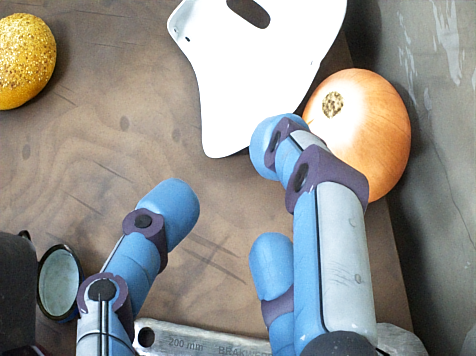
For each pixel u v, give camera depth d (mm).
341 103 314
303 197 133
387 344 322
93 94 397
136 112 393
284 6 382
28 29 377
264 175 191
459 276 329
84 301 156
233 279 349
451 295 341
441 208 351
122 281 163
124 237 182
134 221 187
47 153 375
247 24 390
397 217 431
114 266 169
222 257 354
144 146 383
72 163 373
